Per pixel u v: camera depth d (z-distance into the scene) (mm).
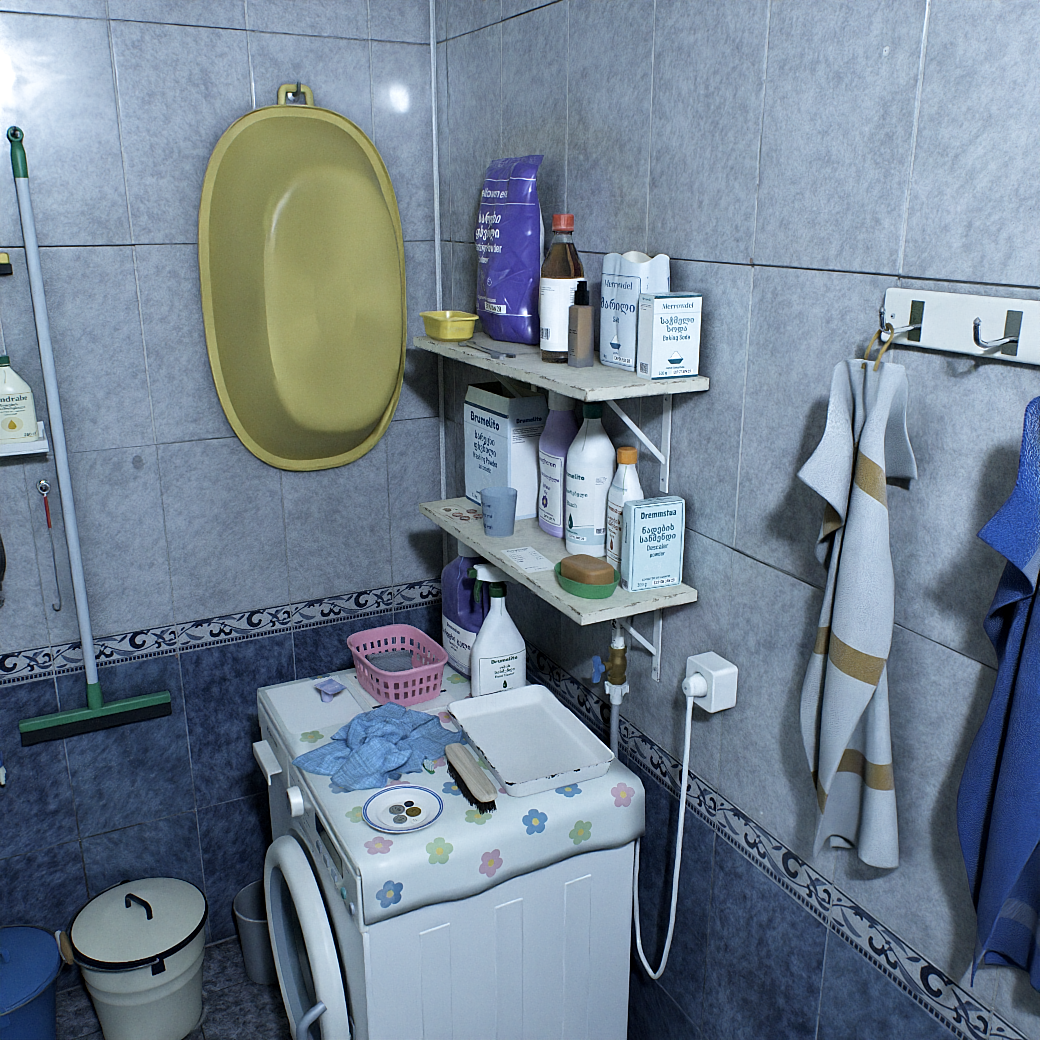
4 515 1984
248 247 1908
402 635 1985
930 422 1109
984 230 1017
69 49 1827
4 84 1795
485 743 1718
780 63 1237
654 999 1843
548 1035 1677
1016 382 1008
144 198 1950
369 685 1857
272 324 1919
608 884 1648
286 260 1901
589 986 1692
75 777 2189
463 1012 1575
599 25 1573
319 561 2320
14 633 2051
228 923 2462
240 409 2112
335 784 1597
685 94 1409
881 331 1080
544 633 2043
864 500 1092
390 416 2291
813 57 1188
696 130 1398
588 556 1561
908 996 1262
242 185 1926
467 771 1575
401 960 1490
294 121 2011
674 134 1443
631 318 1469
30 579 2038
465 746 1712
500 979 1589
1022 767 948
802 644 1348
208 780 2336
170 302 2021
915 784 1202
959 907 1168
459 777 1590
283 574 2288
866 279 1163
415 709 1830
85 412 2002
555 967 1643
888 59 1093
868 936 1311
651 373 1418
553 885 1592
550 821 1534
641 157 1522
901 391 1068
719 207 1377
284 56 1999
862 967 1329
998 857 991
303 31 2003
